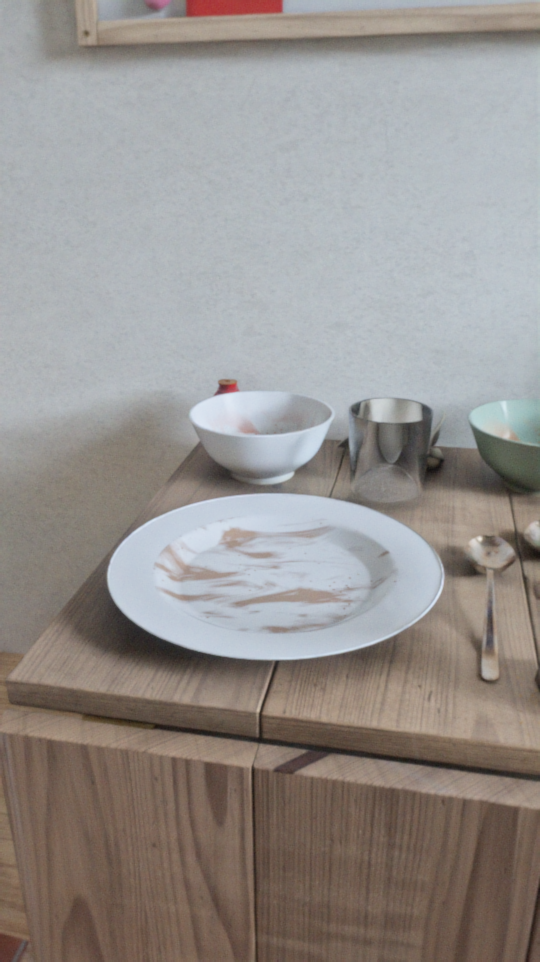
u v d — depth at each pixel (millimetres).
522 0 750
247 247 902
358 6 779
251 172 870
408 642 569
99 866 555
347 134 836
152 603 583
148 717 523
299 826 502
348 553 676
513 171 817
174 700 514
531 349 881
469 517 755
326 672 538
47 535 1113
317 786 486
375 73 808
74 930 588
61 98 881
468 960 517
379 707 505
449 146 820
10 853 774
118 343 980
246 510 727
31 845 561
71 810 539
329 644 529
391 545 662
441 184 836
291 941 544
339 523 704
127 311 961
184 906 553
